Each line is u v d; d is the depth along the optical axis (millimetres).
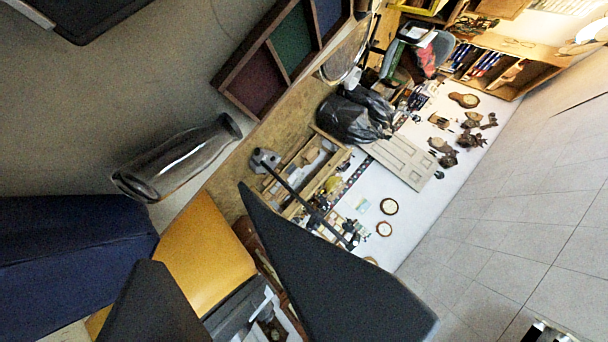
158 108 151
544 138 1225
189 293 625
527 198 1015
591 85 1143
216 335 562
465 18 1840
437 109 2234
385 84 1776
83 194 146
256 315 831
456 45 1926
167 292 62
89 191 148
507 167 1384
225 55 166
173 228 809
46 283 103
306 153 2077
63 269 107
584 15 1167
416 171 2006
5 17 71
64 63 93
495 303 766
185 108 171
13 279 89
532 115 1558
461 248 1216
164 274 66
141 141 158
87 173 138
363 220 2069
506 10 1433
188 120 183
